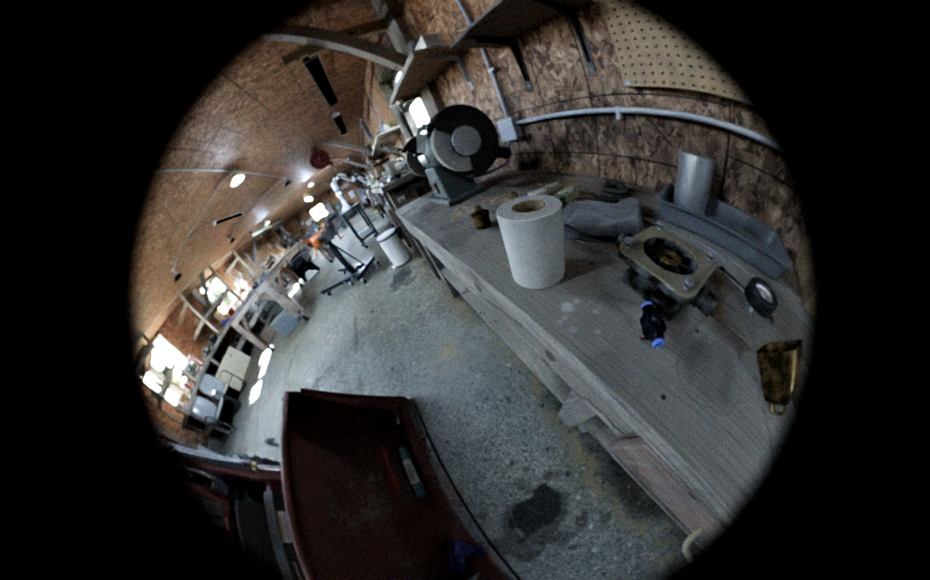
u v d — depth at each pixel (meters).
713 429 0.063
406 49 0.470
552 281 0.251
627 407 0.128
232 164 0.781
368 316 1.753
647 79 0.129
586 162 0.503
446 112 0.371
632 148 0.330
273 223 5.040
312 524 0.231
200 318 1.639
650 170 0.329
